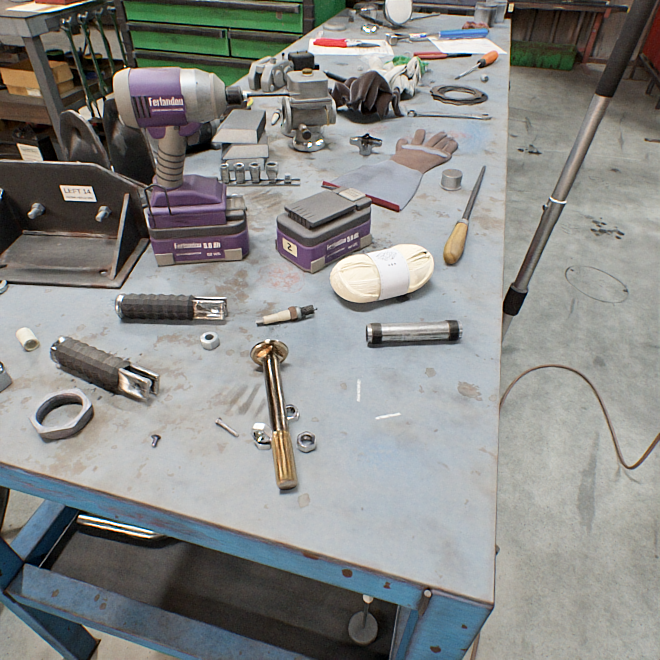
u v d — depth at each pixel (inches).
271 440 18.01
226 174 34.16
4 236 27.54
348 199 27.78
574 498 55.43
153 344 22.55
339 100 44.92
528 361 71.59
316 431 19.05
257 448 18.44
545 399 66.24
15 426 19.02
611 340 75.24
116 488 17.13
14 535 51.35
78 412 19.57
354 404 20.08
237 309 24.51
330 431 19.06
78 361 20.29
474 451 18.48
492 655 43.88
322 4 80.11
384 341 22.47
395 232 30.28
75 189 27.02
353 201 27.66
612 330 76.97
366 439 18.81
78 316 23.94
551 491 56.04
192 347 22.44
